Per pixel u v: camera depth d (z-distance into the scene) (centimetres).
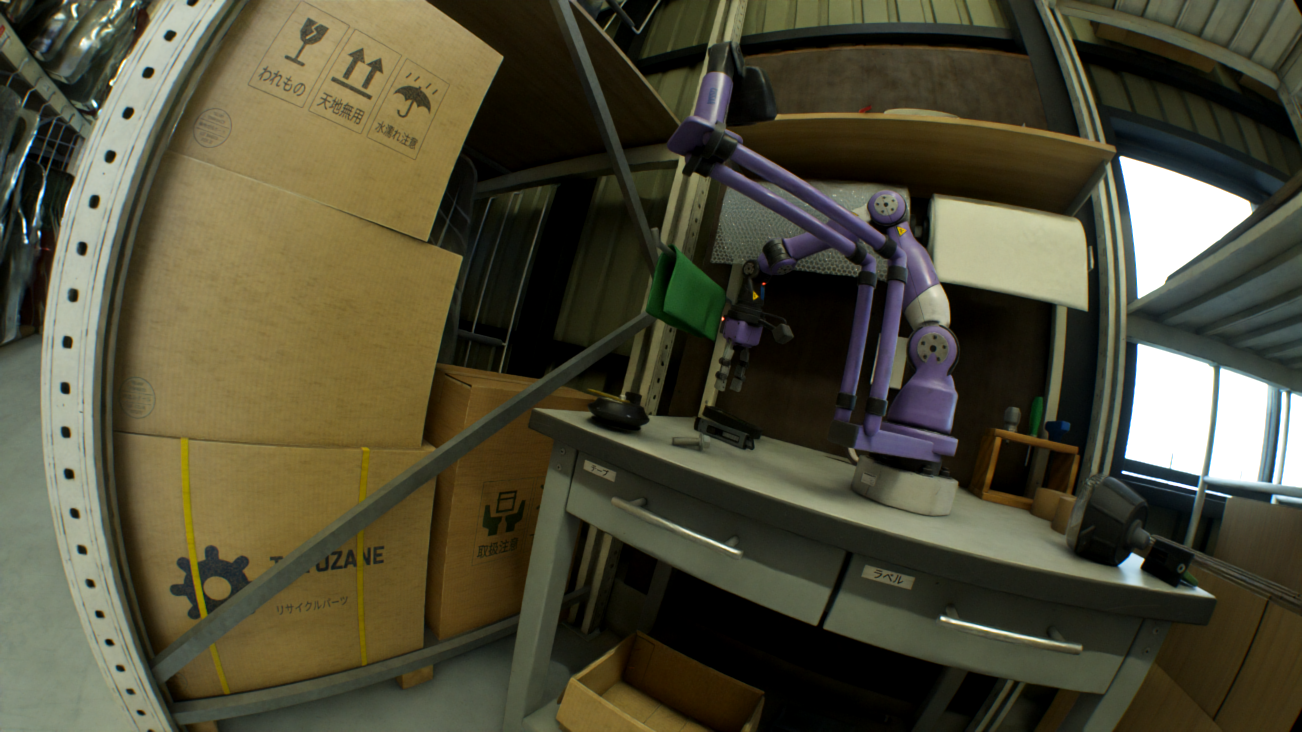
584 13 70.5
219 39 20.8
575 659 94.5
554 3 58.5
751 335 66.8
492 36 80.1
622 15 118.8
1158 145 40.0
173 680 21.6
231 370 36.9
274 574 37.2
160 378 27.6
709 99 32.3
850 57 94.5
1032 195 55.6
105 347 19.2
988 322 70.2
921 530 31.0
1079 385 55.9
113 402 21.4
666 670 66.5
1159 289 33.7
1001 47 74.9
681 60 148.2
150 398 26.3
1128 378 47.0
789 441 93.9
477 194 186.0
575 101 108.7
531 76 97.7
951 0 84.2
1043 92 60.1
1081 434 54.2
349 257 50.0
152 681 15.5
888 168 72.7
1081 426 54.4
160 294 26.3
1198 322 30.9
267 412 42.2
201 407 33.2
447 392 79.3
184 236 27.8
